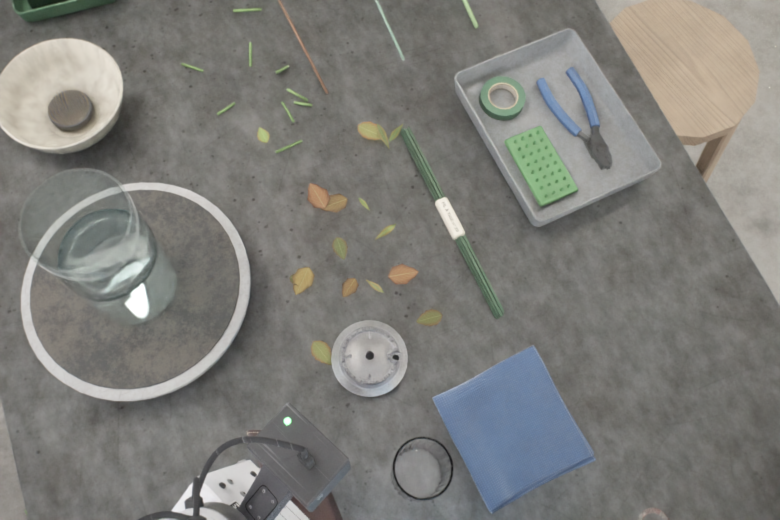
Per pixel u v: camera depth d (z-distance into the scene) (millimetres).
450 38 1089
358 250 969
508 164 1017
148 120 1027
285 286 949
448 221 974
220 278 902
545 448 883
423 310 944
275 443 506
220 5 1097
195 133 1022
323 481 537
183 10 1092
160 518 485
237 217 981
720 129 1372
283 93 1048
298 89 1051
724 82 1408
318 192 991
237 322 887
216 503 542
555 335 938
